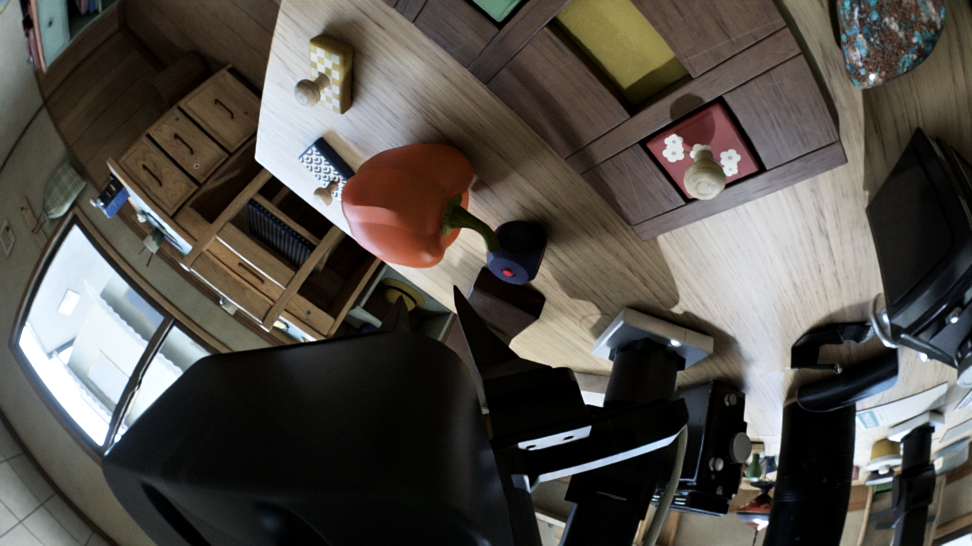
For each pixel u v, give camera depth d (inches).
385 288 78.89
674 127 5.75
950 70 2.19
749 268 8.29
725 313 10.08
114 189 34.89
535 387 4.01
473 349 5.26
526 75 6.06
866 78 3.22
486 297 12.72
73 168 37.33
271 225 47.59
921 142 3.28
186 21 43.57
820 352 9.60
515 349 18.82
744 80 4.56
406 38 6.83
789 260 7.50
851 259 6.52
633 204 7.51
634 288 10.86
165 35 47.84
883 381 7.58
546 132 6.92
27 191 26.96
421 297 74.04
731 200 6.37
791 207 6.43
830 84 4.23
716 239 8.05
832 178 5.45
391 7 5.71
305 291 69.16
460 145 8.86
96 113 43.02
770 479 27.55
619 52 5.45
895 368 7.10
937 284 2.73
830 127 4.33
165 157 40.14
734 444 11.26
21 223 25.29
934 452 12.05
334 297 72.83
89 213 41.62
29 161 26.87
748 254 7.96
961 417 7.59
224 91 48.09
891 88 3.51
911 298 3.26
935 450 11.74
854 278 6.84
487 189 9.81
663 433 4.23
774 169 5.44
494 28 5.51
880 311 5.04
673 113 5.55
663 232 7.79
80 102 39.05
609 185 7.37
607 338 12.55
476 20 5.49
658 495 12.18
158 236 46.25
